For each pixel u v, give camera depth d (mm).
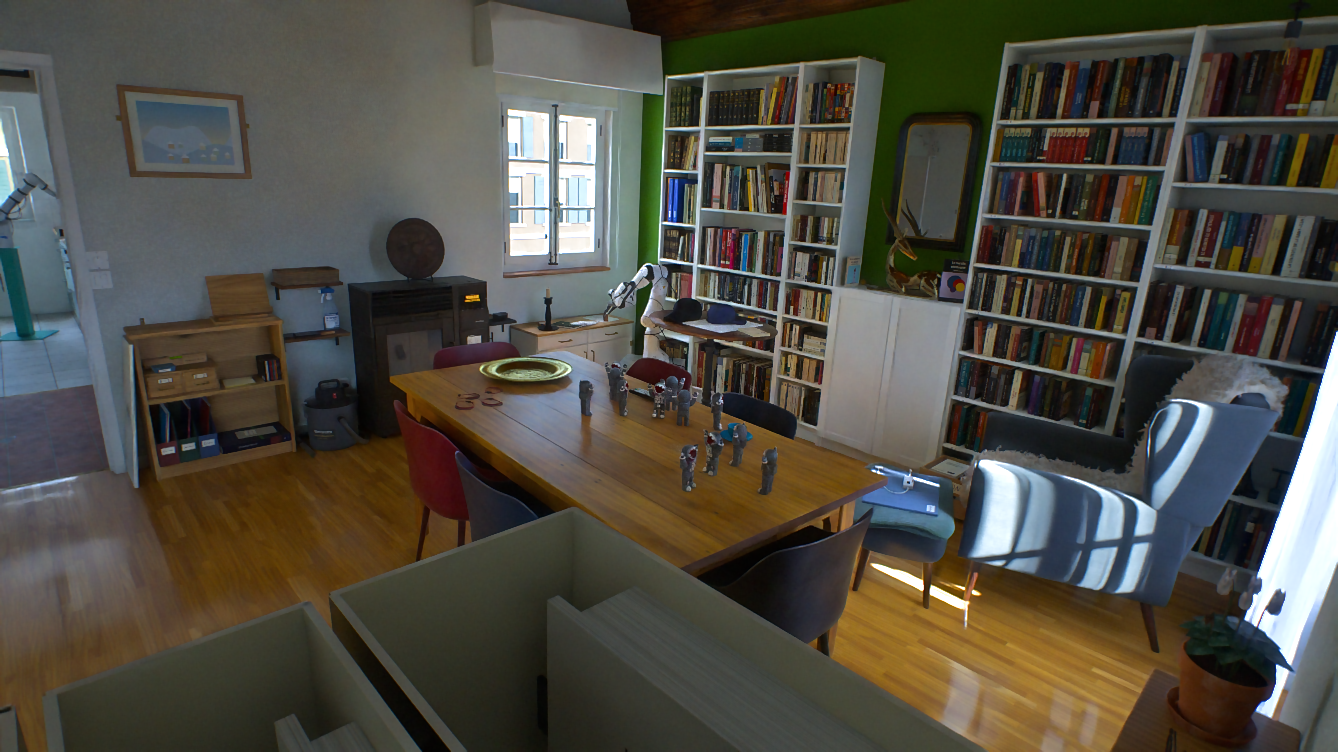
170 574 2821
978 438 3781
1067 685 2413
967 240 3892
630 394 2952
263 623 156
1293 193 2855
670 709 155
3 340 6146
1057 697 2353
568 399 2850
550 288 5385
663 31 5120
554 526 210
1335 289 2809
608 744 177
